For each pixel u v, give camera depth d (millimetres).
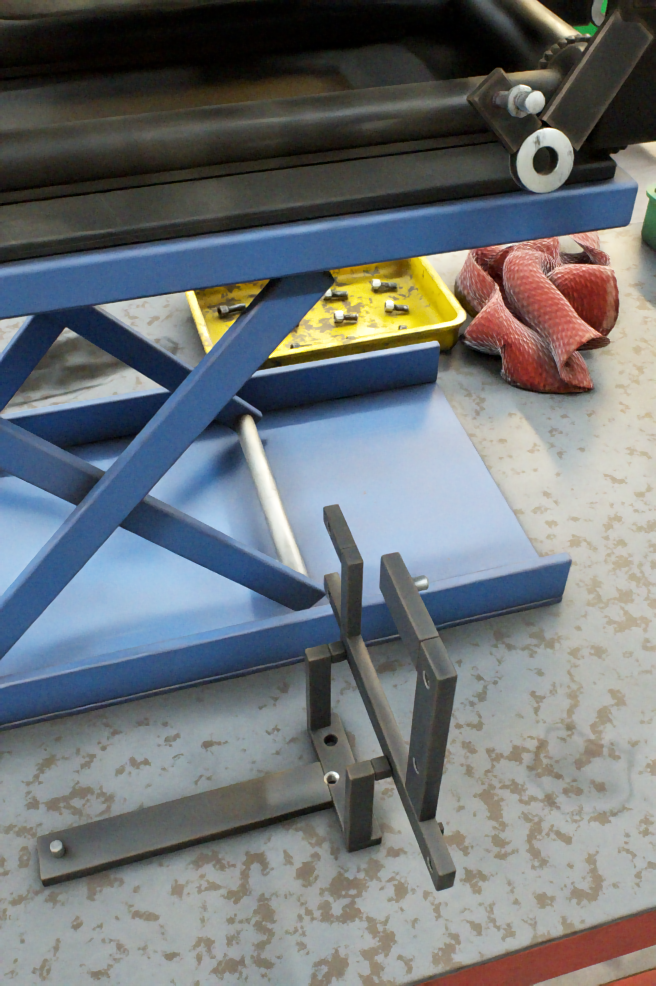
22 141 370
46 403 743
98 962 449
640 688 559
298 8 489
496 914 466
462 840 493
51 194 383
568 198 410
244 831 495
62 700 532
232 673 560
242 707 549
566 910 467
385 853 488
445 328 767
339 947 455
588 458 701
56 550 475
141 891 473
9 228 368
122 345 622
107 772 520
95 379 765
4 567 616
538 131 368
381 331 808
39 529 640
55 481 464
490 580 568
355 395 742
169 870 481
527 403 746
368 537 636
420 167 406
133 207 380
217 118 385
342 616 483
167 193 389
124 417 694
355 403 735
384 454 694
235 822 491
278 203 383
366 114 397
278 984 443
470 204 401
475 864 484
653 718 545
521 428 724
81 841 483
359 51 500
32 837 493
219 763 524
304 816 502
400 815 503
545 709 549
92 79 473
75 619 586
